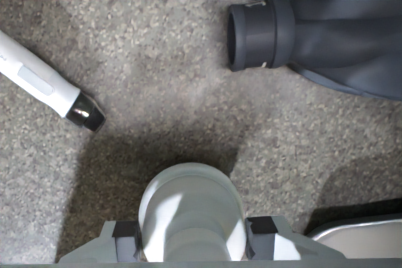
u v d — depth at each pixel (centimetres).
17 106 23.0
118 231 15.7
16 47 19.9
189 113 22.0
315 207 22.9
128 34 20.9
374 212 22.6
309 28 17.0
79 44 21.4
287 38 17.4
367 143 21.4
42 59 21.9
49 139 23.4
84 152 23.5
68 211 24.9
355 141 21.4
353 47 16.5
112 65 21.6
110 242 15.2
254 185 22.9
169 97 21.8
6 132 23.6
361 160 21.7
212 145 22.4
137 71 21.5
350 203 22.6
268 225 14.9
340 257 12.3
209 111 21.8
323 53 17.1
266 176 22.7
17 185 24.7
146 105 22.1
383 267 10.3
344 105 20.9
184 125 22.2
